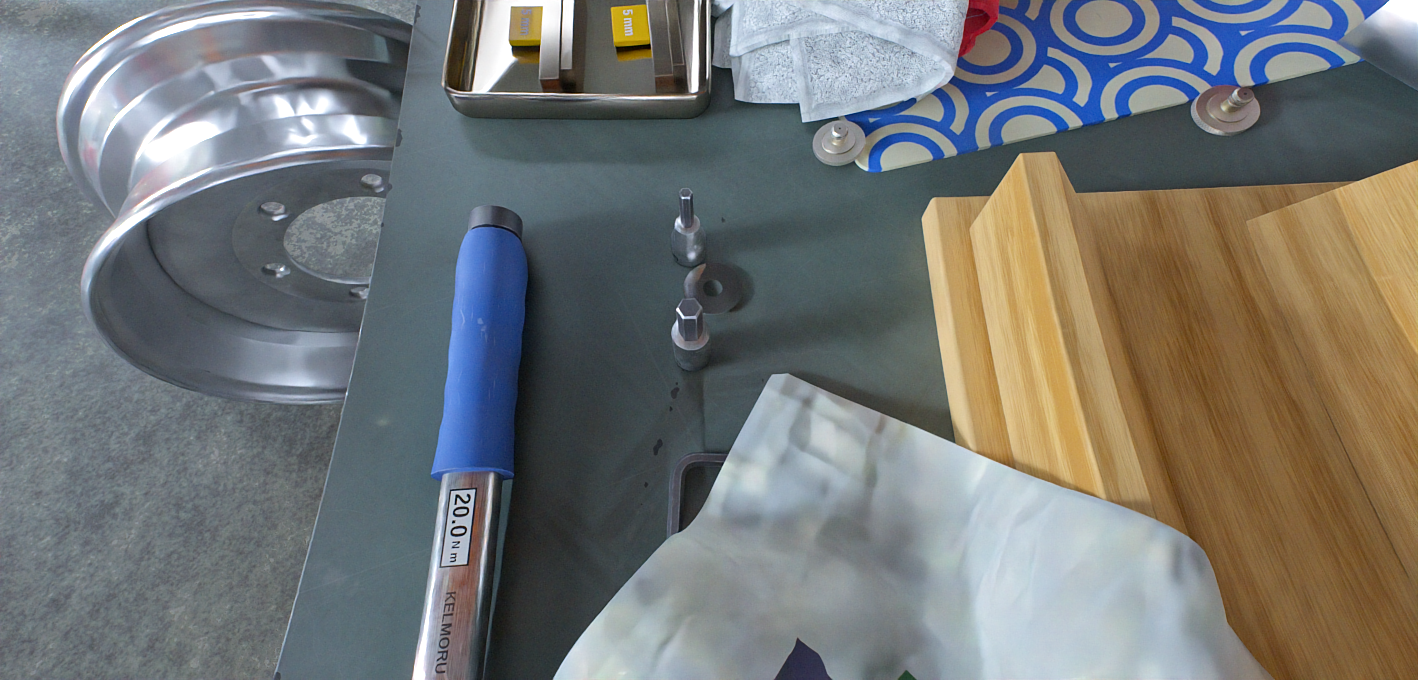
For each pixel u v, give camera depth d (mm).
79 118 686
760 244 350
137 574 896
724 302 333
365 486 300
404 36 726
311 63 673
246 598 878
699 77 395
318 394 912
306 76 675
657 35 393
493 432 281
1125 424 229
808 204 360
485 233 319
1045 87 384
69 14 1311
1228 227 323
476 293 306
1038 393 259
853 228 353
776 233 353
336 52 680
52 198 1144
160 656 855
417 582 283
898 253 345
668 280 342
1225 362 295
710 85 372
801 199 362
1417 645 252
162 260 724
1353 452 277
